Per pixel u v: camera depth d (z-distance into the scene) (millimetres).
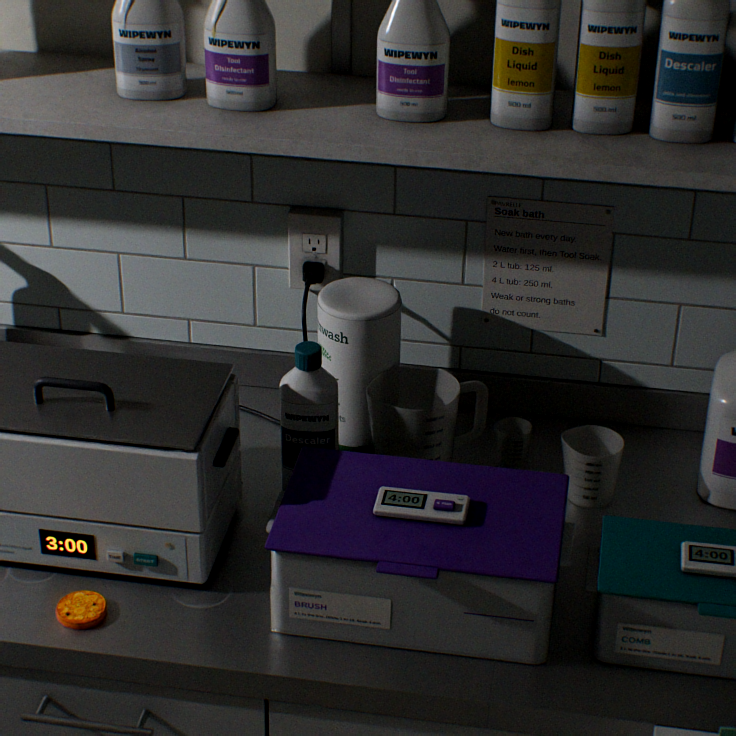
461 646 1858
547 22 1863
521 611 1816
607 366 2260
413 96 1935
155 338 2366
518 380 2288
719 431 2067
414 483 1935
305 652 1871
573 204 2137
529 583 1793
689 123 1894
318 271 2213
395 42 1905
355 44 2082
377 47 1930
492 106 1939
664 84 1878
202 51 2124
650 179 1854
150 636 1891
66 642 1880
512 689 1821
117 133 1940
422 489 1925
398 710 1832
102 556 1956
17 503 1935
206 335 2348
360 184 2177
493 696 1811
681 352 2228
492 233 2179
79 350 2038
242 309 2314
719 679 1840
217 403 1951
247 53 1936
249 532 2067
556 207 2143
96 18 2125
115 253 2301
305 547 1825
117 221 2273
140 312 2346
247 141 1916
